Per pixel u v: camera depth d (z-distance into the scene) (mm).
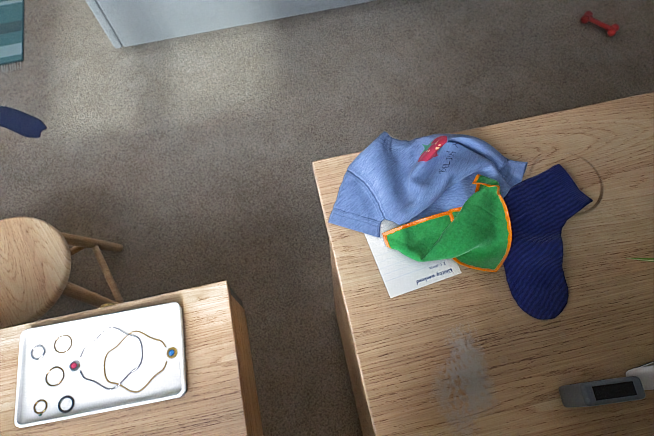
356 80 1921
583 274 629
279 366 1507
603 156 694
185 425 746
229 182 1760
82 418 754
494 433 559
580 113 723
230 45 2006
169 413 753
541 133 712
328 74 1936
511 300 618
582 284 624
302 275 1618
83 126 1869
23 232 1217
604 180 680
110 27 1861
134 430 745
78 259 1660
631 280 624
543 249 619
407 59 1955
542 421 563
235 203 1727
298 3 1946
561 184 673
